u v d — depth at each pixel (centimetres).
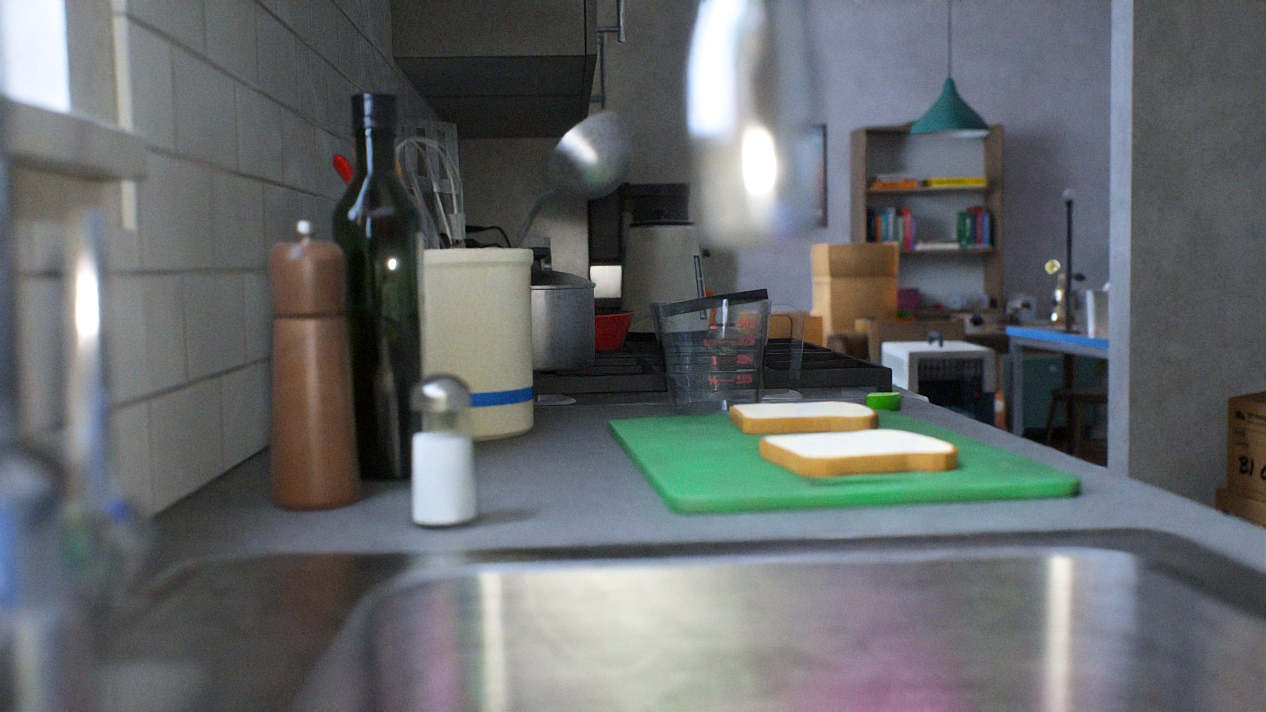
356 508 75.5
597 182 100.7
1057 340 427.4
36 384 57.9
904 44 699.1
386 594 55.6
